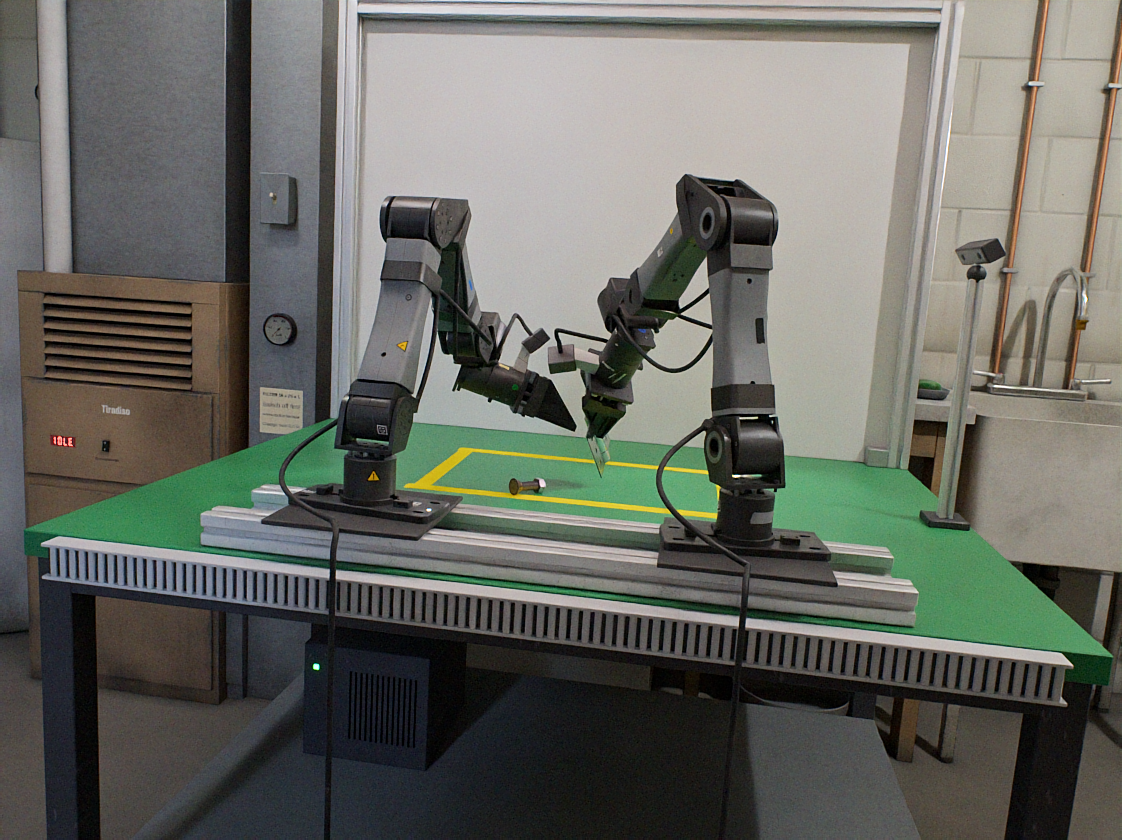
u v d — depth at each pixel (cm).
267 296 206.5
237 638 217.7
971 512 202.6
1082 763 215.0
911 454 200.4
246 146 212.1
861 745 171.4
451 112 184.0
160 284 204.1
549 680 190.8
